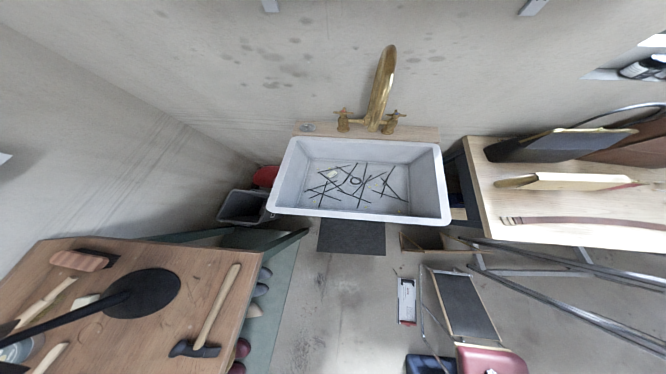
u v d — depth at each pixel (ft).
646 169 1.877
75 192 1.561
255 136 2.748
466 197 2.190
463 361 2.175
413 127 2.021
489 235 1.612
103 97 1.648
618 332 1.680
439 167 1.792
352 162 2.672
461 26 0.958
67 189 1.513
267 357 2.595
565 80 1.258
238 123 2.341
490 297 3.495
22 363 1.180
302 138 2.009
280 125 2.306
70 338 1.238
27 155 1.304
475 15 0.902
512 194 1.766
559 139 1.488
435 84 1.390
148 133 2.049
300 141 2.057
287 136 2.652
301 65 1.304
